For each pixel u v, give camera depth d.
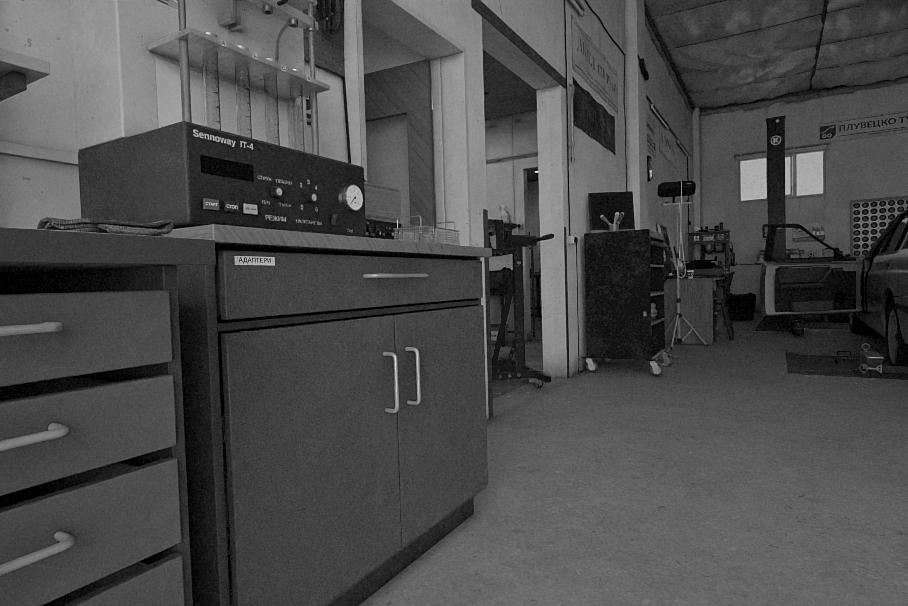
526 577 1.443
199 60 1.194
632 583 1.400
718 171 11.027
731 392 3.618
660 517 1.777
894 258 4.448
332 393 1.177
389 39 3.228
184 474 0.770
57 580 0.616
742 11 6.893
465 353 1.683
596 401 3.472
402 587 1.413
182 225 1.017
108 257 0.629
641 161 6.163
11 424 0.580
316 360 1.137
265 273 1.025
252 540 0.995
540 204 4.354
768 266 6.258
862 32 7.608
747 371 4.375
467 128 2.929
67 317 0.627
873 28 7.575
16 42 1.190
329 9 1.897
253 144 1.123
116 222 0.686
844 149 9.958
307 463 1.113
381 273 1.327
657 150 7.714
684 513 1.802
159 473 0.719
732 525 1.706
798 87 9.927
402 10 2.441
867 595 1.318
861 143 9.828
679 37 7.645
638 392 3.704
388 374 1.348
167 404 0.729
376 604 1.341
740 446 2.482
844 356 4.966
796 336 6.647
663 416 3.052
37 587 0.599
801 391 3.585
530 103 6.493
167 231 0.745
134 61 1.113
